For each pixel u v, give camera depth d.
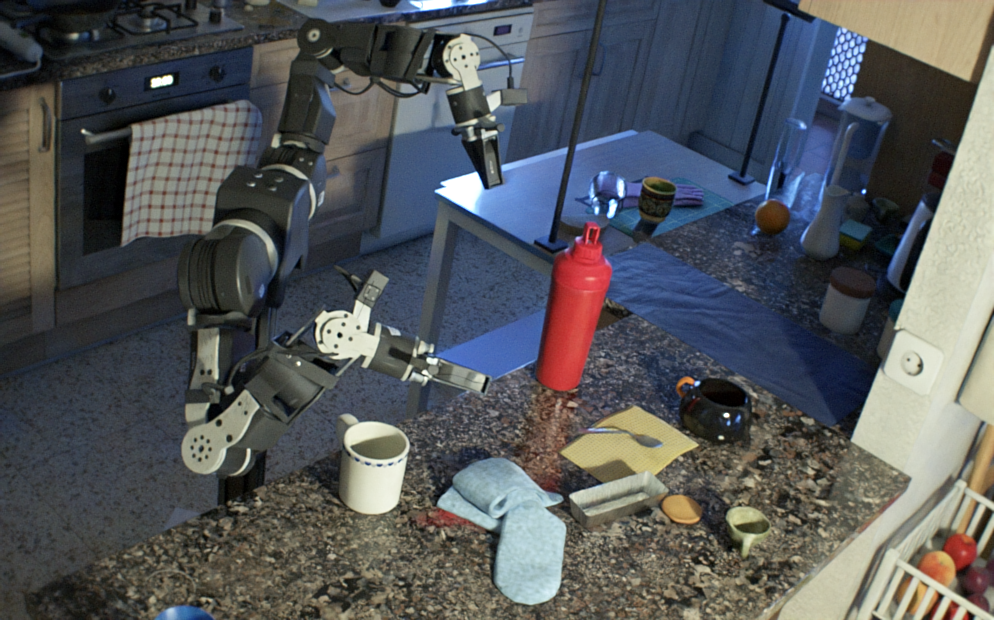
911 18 1.674
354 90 3.614
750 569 1.603
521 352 3.306
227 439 1.437
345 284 3.923
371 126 3.747
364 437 1.592
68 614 1.314
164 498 2.882
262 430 1.446
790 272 2.447
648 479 1.703
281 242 1.597
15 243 2.927
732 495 1.741
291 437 3.185
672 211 3.118
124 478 2.915
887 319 2.190
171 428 3.120
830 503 1.764
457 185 3.026
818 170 5.632
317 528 1.525
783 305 2.313
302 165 1.740
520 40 4.057
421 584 1.472
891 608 2.024
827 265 2.511
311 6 3.442
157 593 1.373
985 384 1.858
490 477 1.618
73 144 2.892
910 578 2.011
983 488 2.352
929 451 1.966
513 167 3.194
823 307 2.270
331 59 1.804
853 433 1.961
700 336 2.148
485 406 1.827
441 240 3.026
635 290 2.254
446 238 3.016
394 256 4.145
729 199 3.268
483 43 3.919
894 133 2.824
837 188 2.501
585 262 1.791
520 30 4.025
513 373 1.919
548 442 1.776
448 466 1.685
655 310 2.201
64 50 2.835
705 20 4.946
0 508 2.730
